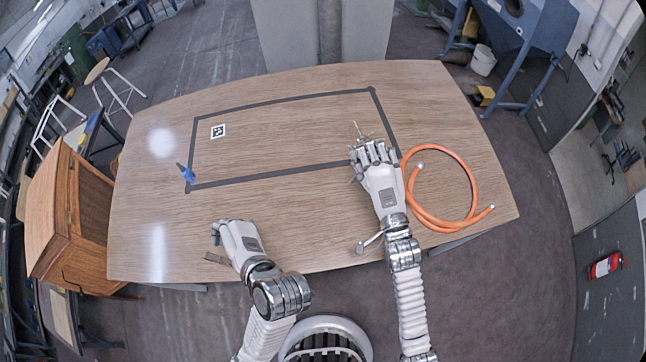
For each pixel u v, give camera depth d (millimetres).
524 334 1020
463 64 2038
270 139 782
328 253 626
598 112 1663
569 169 1535
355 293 1309
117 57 2829
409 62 929
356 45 1078
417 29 2400
